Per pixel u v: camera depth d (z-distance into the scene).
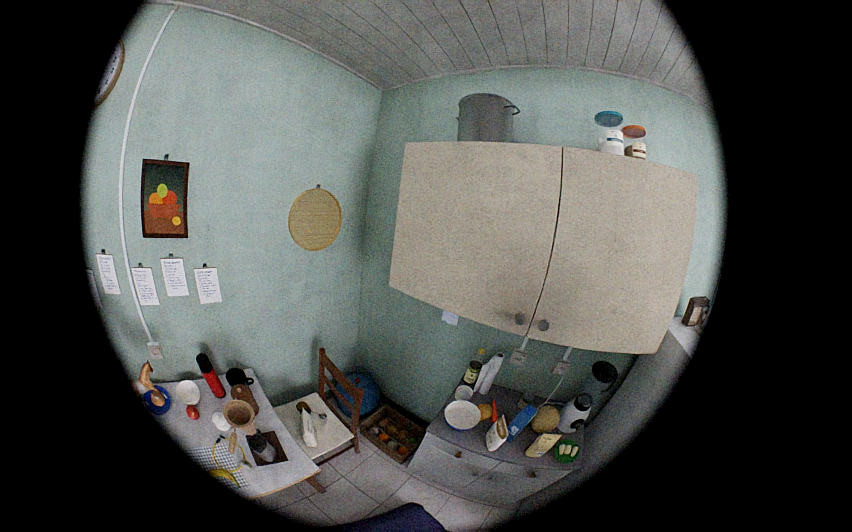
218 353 0.551
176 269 0.442
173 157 0.421
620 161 0.346
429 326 1.053
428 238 0.736
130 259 0.236
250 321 0.741
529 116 0.776
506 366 0.759
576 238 0.436
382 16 0.622
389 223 1.254
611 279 0.349
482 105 0.654
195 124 0.480
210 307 0.568
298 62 0.807
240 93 0.618
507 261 0.562
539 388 0.619
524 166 0.541
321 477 0.407
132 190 0.259
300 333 0.999
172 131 0.396
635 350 0.222
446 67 0.958
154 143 0.331
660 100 0.305
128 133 0.203
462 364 0.907
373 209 1.340
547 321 0.460
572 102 0.640
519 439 0.379
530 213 0.527
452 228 0.681
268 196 0.823
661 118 0.322
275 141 0.813
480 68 0.892
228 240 0.669
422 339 1.074
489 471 0.316
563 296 0.441
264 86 0.703
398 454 0.652
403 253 0.801
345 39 0.778
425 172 0.753
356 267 1.359
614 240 0.357
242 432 0.281
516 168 0.556
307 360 1.032
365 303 1.372
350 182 1.235
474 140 0.674
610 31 0.289
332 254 1.180
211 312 0.568
